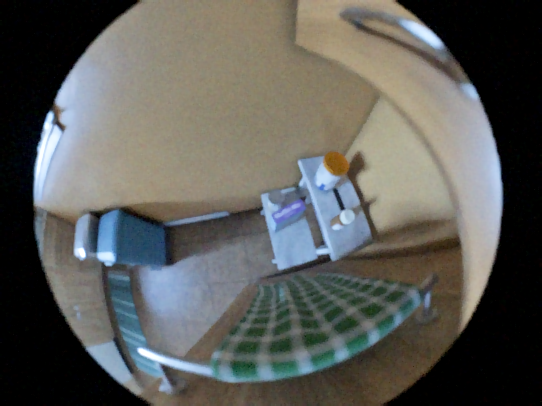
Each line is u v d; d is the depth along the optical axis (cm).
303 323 11.0
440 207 16.0
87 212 40.3
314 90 26.8
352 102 30.0
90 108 8.8
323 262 83.2
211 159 43.8
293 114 33.7
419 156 20.6
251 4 6.9
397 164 29.4
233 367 5.3
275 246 64.9
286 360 5.8
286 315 13.5
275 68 20.8
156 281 75.8
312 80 24.1
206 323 66.4
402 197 29.6
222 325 21.8
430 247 18.6
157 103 20.1
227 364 5.5
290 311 14.2
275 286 35.4
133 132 23.0
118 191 40.0
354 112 33.6
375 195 42.4
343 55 7.7
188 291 75.3
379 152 35.9
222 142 38.3
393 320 5.6
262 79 23.0
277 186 73.3
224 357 6.2
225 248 88.2
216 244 89.2
